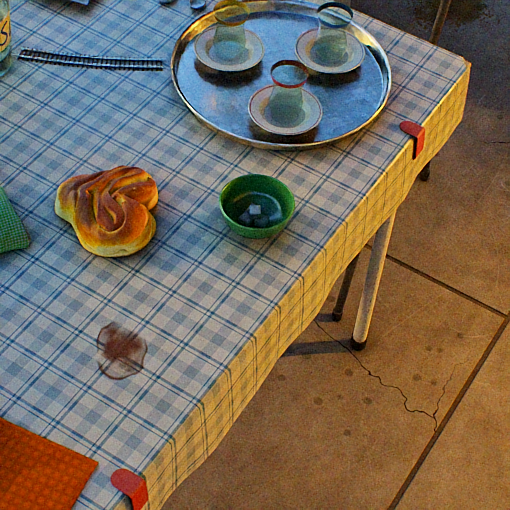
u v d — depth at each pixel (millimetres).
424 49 1846
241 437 2212
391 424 2256
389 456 2209
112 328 1441
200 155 1653
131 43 1803
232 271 1516
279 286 1505
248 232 1514
